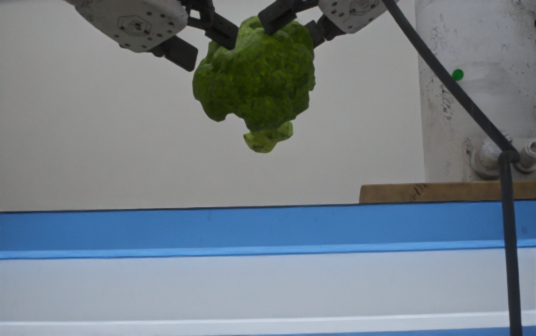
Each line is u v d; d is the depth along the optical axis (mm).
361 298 761
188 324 764
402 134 2069
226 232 766
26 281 770
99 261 773
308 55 1443
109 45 2133
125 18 1360
